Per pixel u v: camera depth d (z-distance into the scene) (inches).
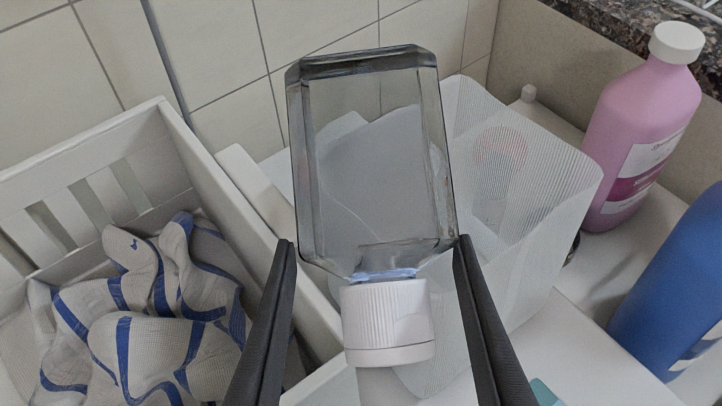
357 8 23.78
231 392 4.21
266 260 14.48
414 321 5.50
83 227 18.12
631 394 15.95
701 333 16.63
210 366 14.40
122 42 18.22
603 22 24.95
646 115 19.23
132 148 17.38
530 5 28.01
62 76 17.67
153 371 14.68
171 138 18.03
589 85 27.49
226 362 14.67
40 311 17.15
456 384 16.45
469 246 5.73
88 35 17.37
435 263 19.09
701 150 24.09
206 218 20.71
